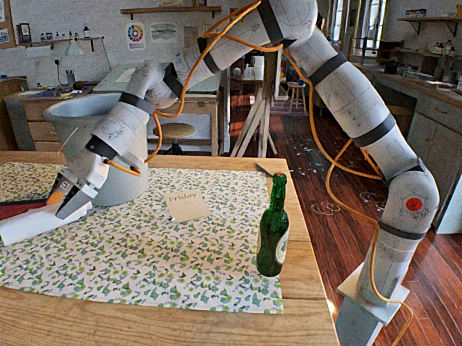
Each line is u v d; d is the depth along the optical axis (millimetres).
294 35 479
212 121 2083
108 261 569
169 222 691
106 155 507
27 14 2484
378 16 4079
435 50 2504
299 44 535
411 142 2106
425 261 1553
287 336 428
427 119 1901
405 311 1253
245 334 432
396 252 536
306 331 436
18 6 2444
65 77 2776
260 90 2391
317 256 1618
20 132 2583
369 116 479
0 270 523
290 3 455
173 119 2932
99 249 601
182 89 556
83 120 588
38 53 2535
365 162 2841
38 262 553
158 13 2464
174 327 441
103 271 543
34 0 2421
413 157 522
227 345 415
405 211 495
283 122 4104
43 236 630
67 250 592
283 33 473
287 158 2906
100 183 471
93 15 2486
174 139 2122
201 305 480
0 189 821
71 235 639
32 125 2175
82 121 588
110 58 2671
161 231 663
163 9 2373
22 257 562
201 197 798
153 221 697
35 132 2203
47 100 2056
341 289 652
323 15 6704
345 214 2003
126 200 756
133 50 2628
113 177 701
